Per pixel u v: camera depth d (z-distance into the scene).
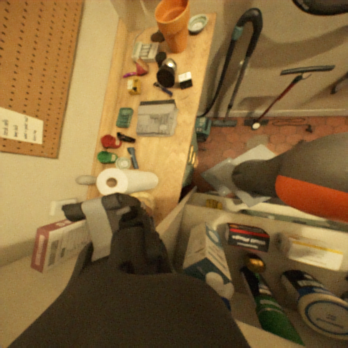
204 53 0.515
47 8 0.335
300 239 0.310
